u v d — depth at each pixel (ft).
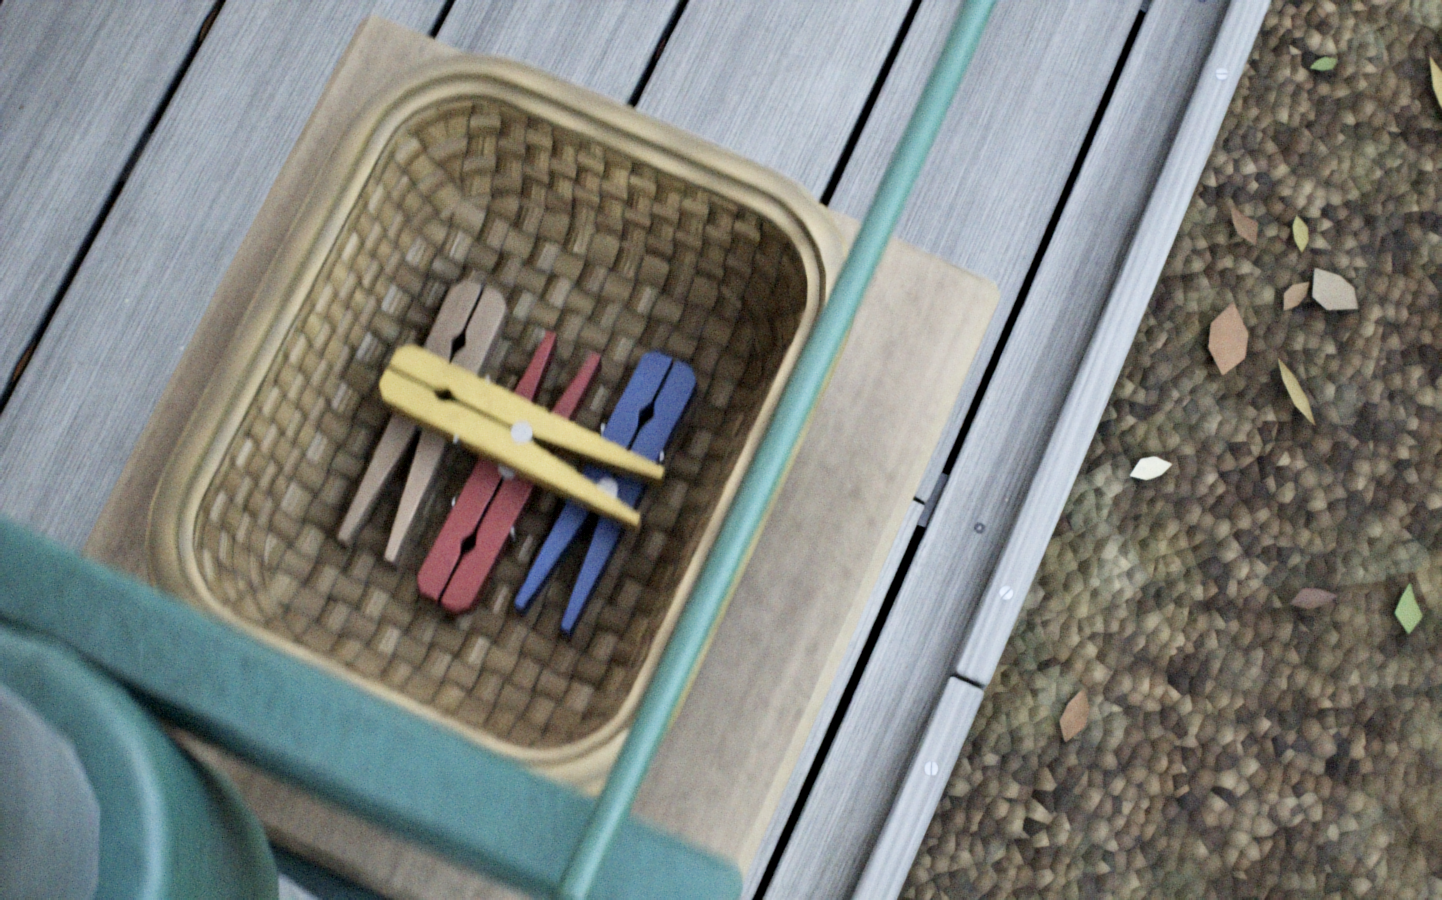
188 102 5.399
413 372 1.999
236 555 1.951
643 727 1.071
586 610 2.015
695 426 2.058
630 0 5.480
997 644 4.996
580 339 2.077
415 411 1.990
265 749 1.118
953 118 5.414
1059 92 5.436
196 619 1.133
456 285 2.054
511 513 2.002
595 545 1.996
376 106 1.942
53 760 0.963
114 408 5.206
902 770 5.023
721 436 2.046
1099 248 5.338
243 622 1.838
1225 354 5.891
